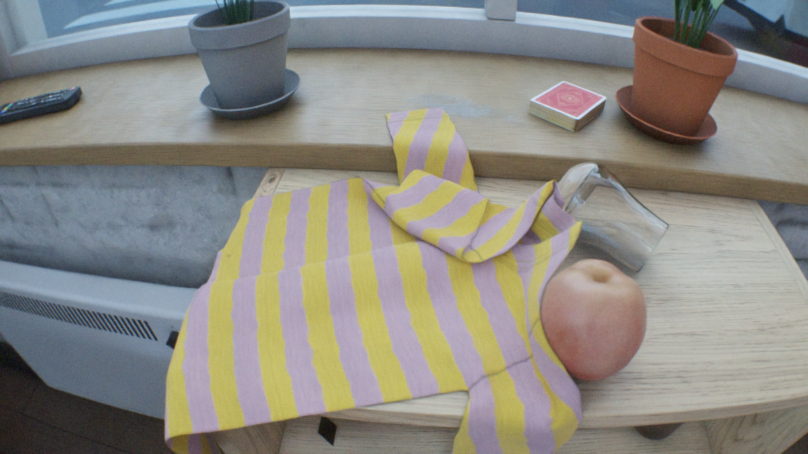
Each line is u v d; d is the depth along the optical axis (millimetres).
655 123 494
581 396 294
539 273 332
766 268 382
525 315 342
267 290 352
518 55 679
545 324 283
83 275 645
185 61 680
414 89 572
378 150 471
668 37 507
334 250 398
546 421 279
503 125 505
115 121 529
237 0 479
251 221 420
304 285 351
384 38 682
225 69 470
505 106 541
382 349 323
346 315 342
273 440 475
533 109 524
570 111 503
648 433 484
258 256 390
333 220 427
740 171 455
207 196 578
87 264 693
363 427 518
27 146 495
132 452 940
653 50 440
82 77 671
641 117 508
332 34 681
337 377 304
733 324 333
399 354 320
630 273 381
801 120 590
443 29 666
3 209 629
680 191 472
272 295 349
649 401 287
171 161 497
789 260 390
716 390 288
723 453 443
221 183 561
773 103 628
